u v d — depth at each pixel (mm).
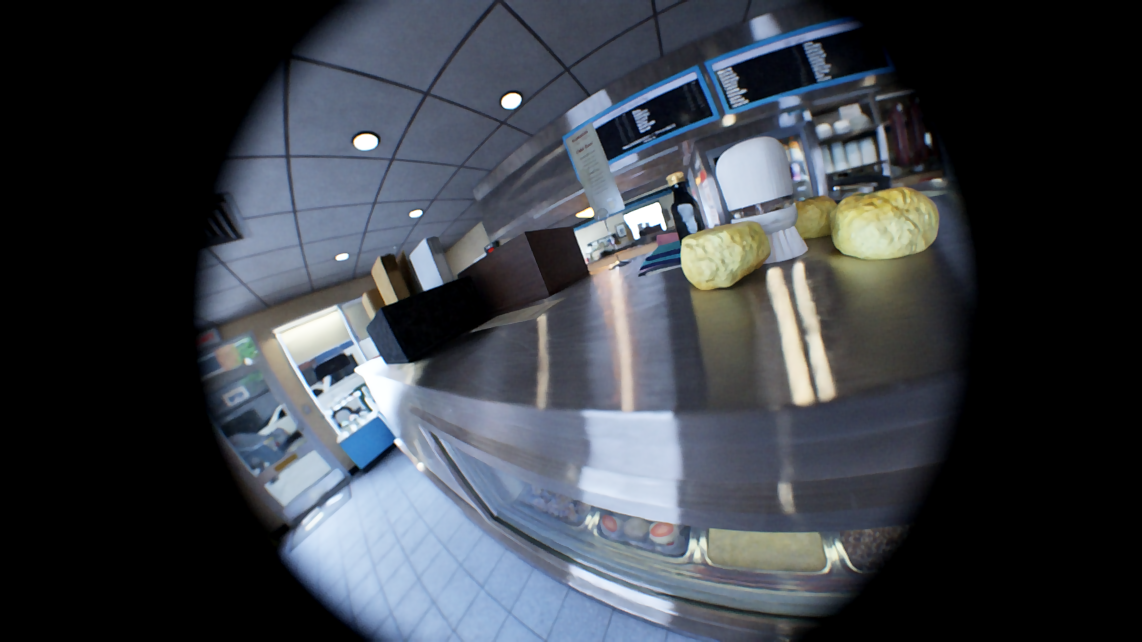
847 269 98
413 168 1246
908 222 67
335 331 2163
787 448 78
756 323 98
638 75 1102
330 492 1560
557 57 847
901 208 69
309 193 803
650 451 117
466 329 511
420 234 2472
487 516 428
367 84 519
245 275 851
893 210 72
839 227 110
